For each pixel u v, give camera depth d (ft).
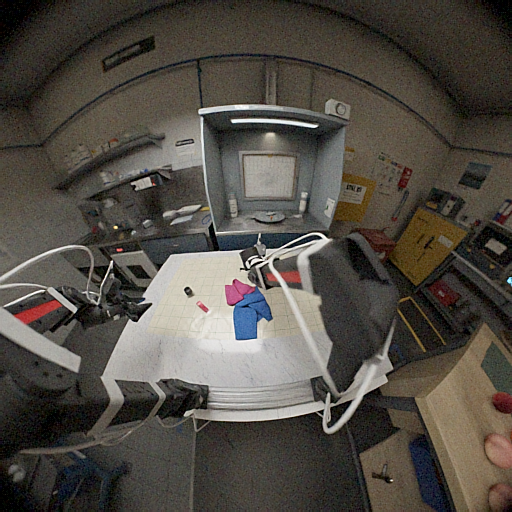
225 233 2.845
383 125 2.302
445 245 2.851
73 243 2.653
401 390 1.224
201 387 0.833
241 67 1.441
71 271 2.664
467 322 2.027
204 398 0.747
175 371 0.973
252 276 1.029
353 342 0.279
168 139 2.466
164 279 2.015
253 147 2.744
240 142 2.617
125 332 1.169
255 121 1.811
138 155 2.502
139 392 0.324
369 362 0.261
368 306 0.260
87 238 2.895
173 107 1.877
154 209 3.896
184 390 0.624
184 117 2.151
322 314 0.371
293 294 1.856
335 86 1.742
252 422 1.769
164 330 1.313
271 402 0.797
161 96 1.568
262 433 1.584
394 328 3.248
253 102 2.156
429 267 3.632
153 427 1.285
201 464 0.939
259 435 1.549
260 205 3.982
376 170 3.447
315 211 3.617
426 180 3.386
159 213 4.013
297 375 1.033
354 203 3.634
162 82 1.309
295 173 3.337
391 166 3.245
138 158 2.564
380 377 0.874
